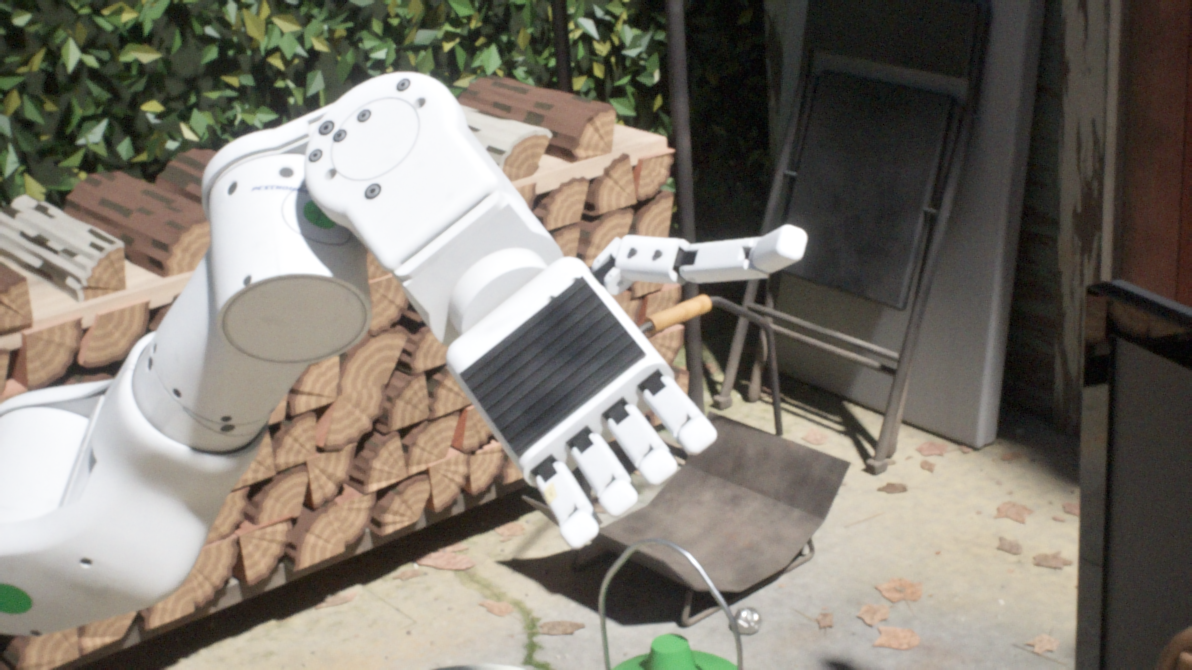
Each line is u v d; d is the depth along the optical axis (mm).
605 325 812
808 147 3450
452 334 870
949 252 3289
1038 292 3343
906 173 3265
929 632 2758
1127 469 2108
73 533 1015
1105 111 3078
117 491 1008
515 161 2889
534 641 2813
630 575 2982
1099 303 2076
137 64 3057
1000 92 3147
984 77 3170
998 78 3146
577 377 804
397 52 3421
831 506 2944
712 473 3118
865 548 3011
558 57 3298
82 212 2781
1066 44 3099
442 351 2886
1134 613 2157
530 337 825
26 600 1055
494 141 2905
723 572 2891
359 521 2867
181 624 2751
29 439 1081
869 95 3342
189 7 3107
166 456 984
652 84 3824
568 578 2988
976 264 3243
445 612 2914
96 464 1008
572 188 2967
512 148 2880
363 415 2823
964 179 3237
